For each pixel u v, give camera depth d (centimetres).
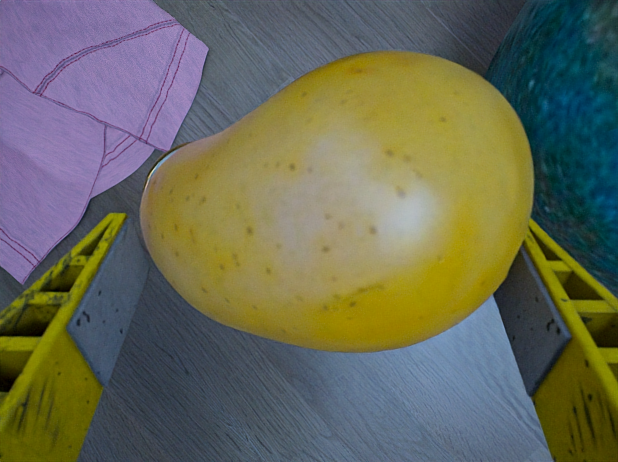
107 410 33.2
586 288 8.1
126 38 31.9
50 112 32.0
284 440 32.1
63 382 7.6
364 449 31.7
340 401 31.9
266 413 32.3
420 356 31.5
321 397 32.0
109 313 9.0
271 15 33.1
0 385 7.9
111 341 9.1
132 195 33.5
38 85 30.9
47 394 7.2
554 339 7.7
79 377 8.1
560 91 19.2
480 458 31.0
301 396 32.1
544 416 8.2
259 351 32.4
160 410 32.9
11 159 33.9
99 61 30.9
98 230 9.6
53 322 7.6
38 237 33.3
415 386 31.5
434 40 32.1
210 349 32.7
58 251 33.9
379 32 32.4
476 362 31.2
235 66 33.2
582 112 18.4
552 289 8.0
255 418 32.3
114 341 9.3
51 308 8.1
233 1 33.3
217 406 32.6
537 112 20.4
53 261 33.9
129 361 33.2
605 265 20.9
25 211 33.1
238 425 32.4
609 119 17.6
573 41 18.7
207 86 33.3
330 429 31.9
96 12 32.3
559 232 22.1
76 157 32.9
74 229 33.8
